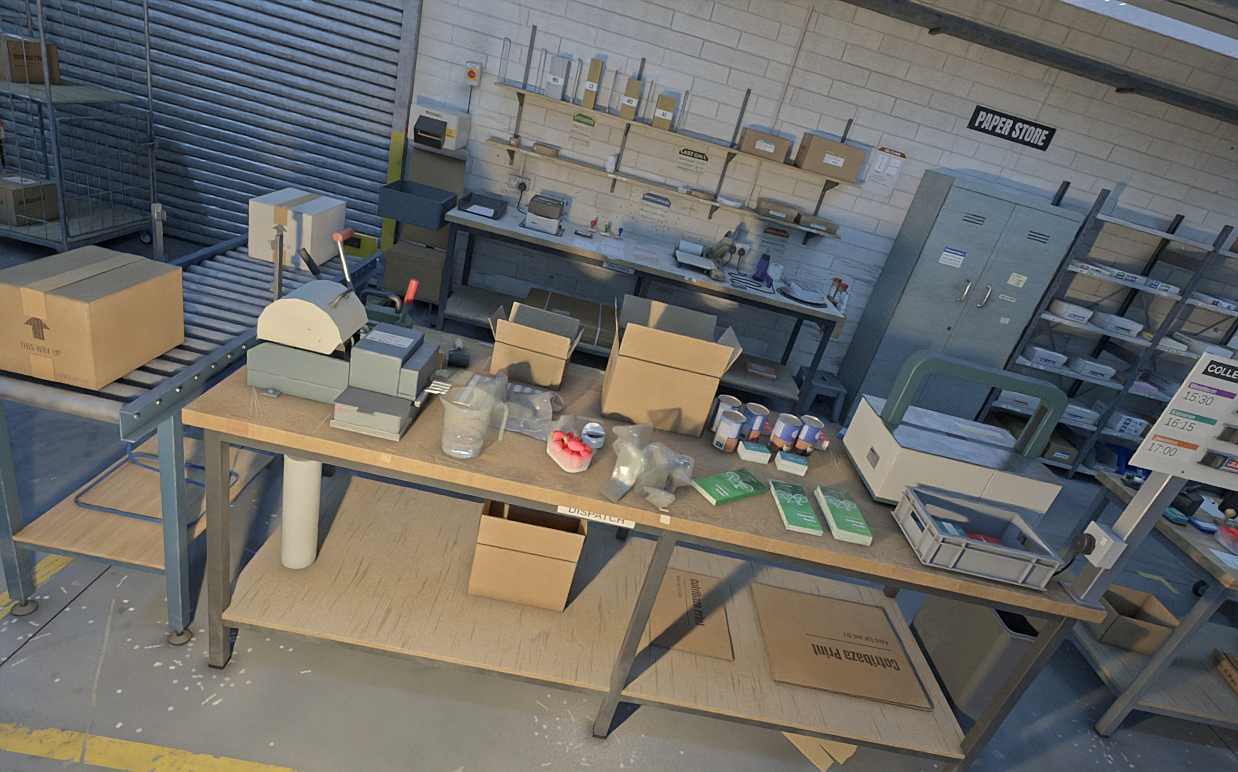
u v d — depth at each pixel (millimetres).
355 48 4127
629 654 1834
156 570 1798
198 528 1938
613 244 4310
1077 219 4130
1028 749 2396
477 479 1553
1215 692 2640
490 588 2061
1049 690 2722
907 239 4465
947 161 4449
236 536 2329
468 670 1869
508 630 1987
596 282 4827
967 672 2210
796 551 1638
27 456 2414
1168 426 1498
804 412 4727
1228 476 1555
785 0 4053
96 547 1784
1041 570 1700
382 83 4213
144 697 1744
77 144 4381
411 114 3947
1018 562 1689
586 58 4195
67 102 3551
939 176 4232
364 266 2729
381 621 1896
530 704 2027
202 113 4300
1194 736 2699
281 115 4297
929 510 1864
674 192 4292
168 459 1639
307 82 4213
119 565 1792
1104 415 4760
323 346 1598
